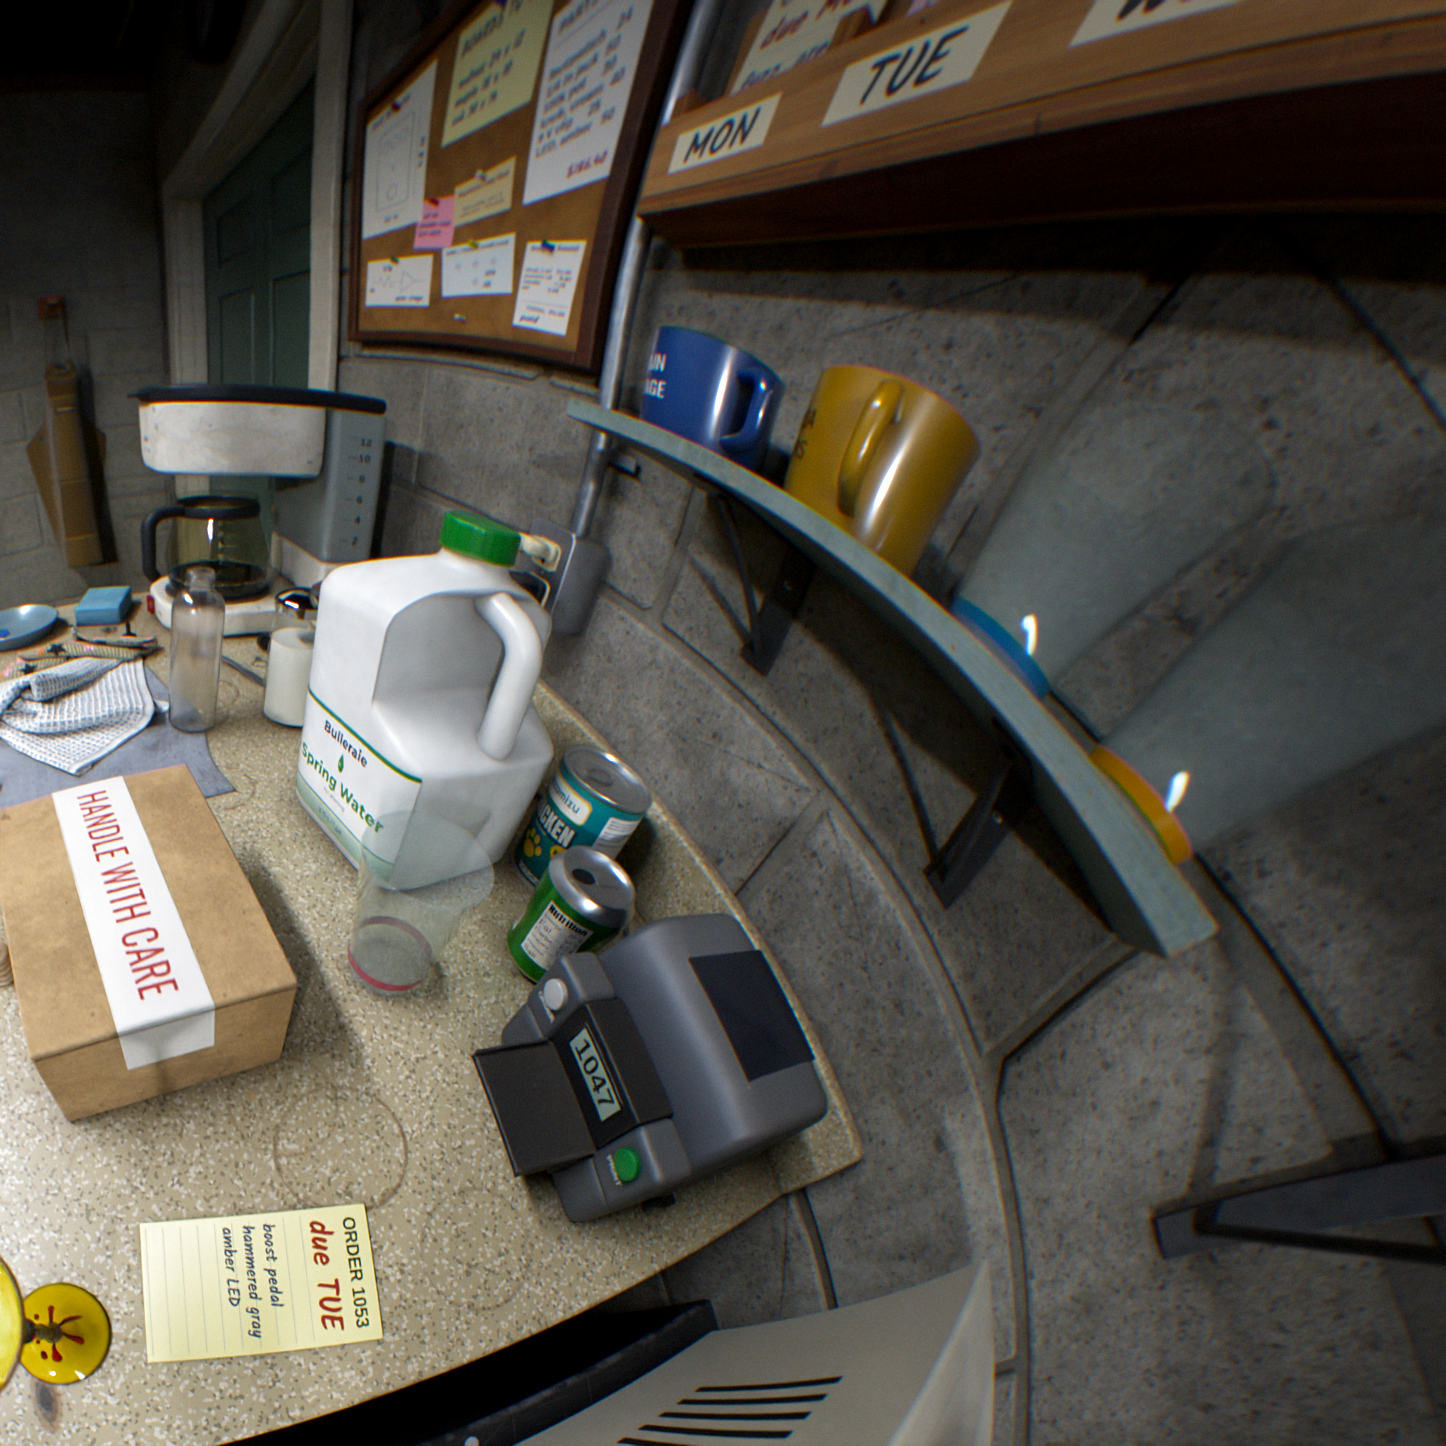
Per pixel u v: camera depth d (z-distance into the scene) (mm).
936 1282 119
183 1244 315
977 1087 124
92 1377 289
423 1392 480
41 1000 278
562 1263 304
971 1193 129
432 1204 321
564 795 335
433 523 433
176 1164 334
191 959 284
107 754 480
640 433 86
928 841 122
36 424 866
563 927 322
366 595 253
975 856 82
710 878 319
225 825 438
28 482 1057
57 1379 286
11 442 907
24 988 281
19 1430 278
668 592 238
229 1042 314
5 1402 284
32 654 536
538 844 381
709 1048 223
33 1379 289
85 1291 305
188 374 681
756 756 244
